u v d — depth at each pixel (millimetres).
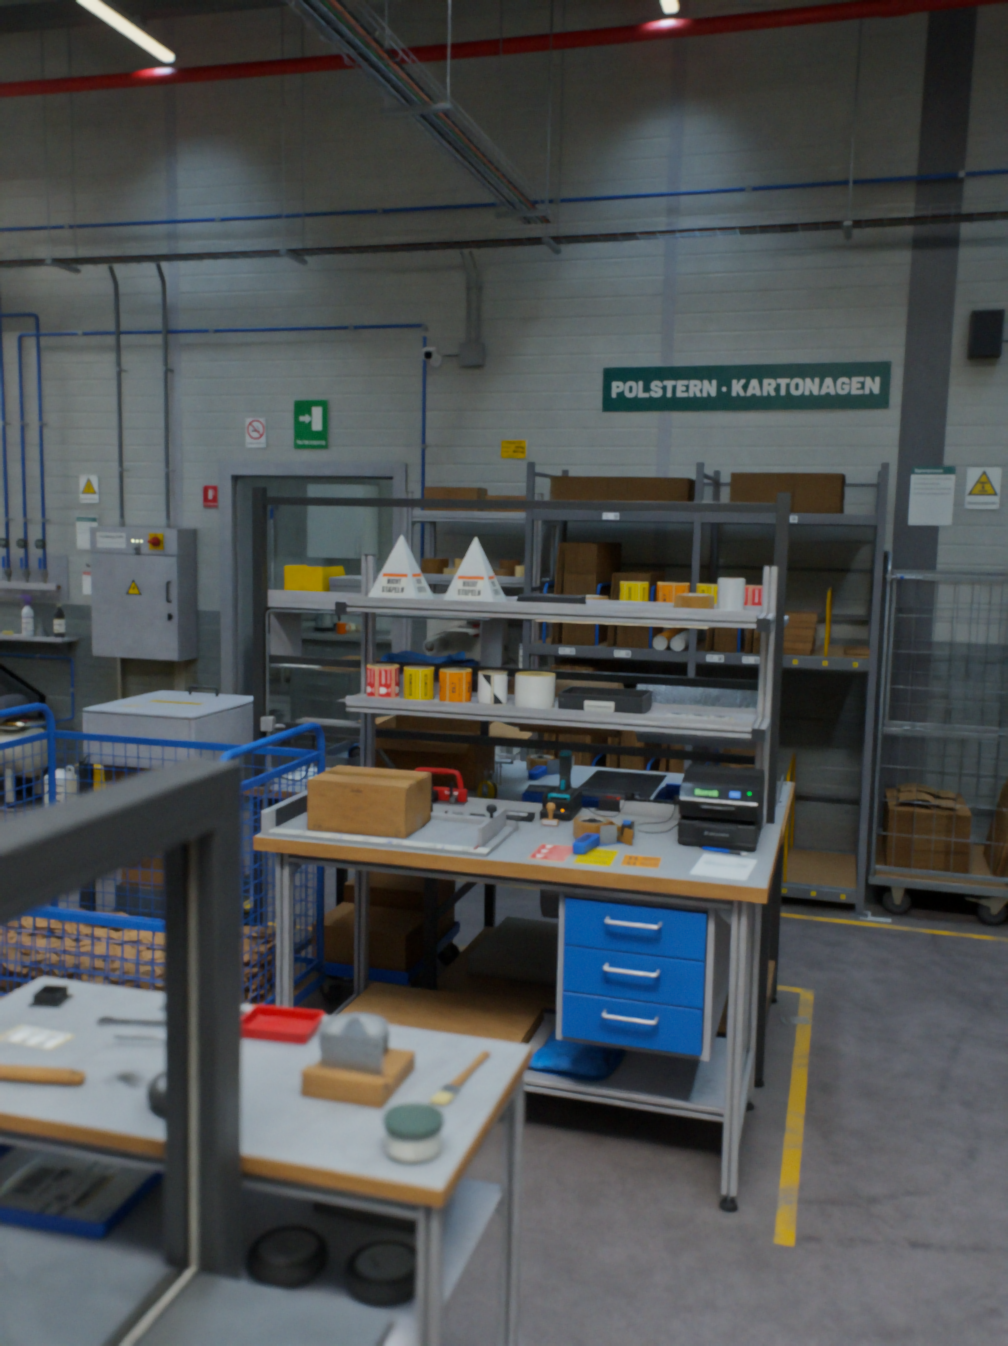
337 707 3817
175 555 7271
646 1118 3690
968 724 6229
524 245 6438
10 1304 1547
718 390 6395
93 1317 1523
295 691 9750
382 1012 3818
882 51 6008
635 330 6490
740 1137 3259
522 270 6628
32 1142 1832
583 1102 3782
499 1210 2100
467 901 5768
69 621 7693
